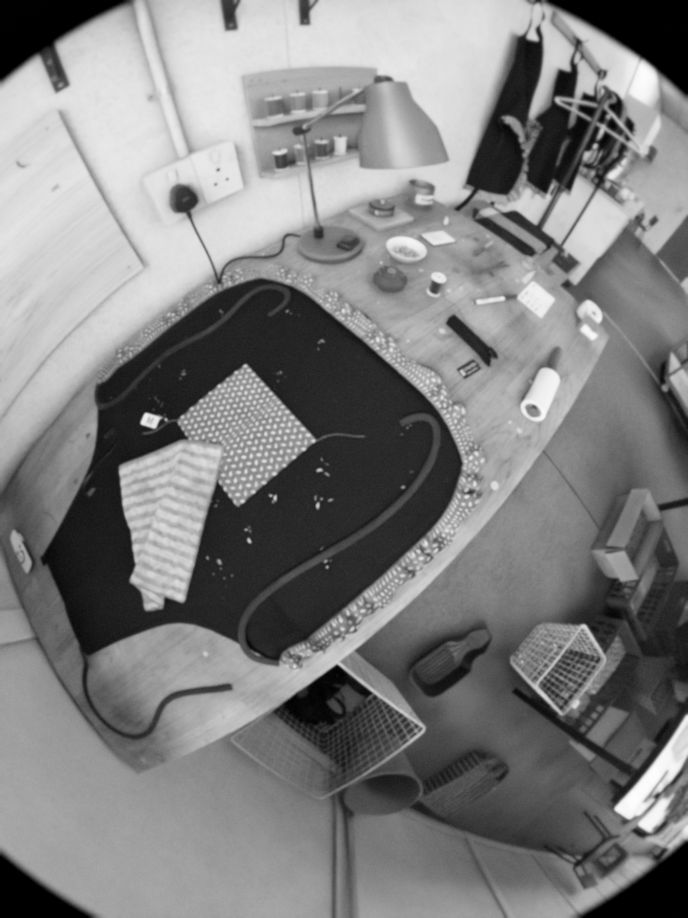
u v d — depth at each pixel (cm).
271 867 24.0
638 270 191.4
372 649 109.2
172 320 52.8
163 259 44.6
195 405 48.1
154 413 47.9
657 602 104.3
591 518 120.4
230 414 47.6
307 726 99.5
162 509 41.5
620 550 93.8
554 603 110.9
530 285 56.7
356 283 54.8
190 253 48.0
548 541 118.5
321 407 47.7
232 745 66.6
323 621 39.7
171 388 49.0
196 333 52.0
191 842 21.8
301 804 56.9
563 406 48.2
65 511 43.5
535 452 45.9
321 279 55.1
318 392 48.3
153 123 17.7
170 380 49.5
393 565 41.6
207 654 38.3
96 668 36.0
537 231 74.4
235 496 44.3
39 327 32.0
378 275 50.9
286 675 37.7
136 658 37.4
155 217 35.3
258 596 40.2
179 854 16.4
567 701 77.7
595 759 58.2
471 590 114.4
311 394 48.3
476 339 49.1
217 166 31.3
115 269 37.1
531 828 62.3
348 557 42.1
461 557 118.0
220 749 61.1
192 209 36.5
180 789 36.6
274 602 40.5
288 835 39.5
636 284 179.8
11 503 43.5
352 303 53.3
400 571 40.7
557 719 65.2
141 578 38.1
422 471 44.6
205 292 54.3
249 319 52.5
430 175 64.7
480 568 116.6
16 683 24.3
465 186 76.0
